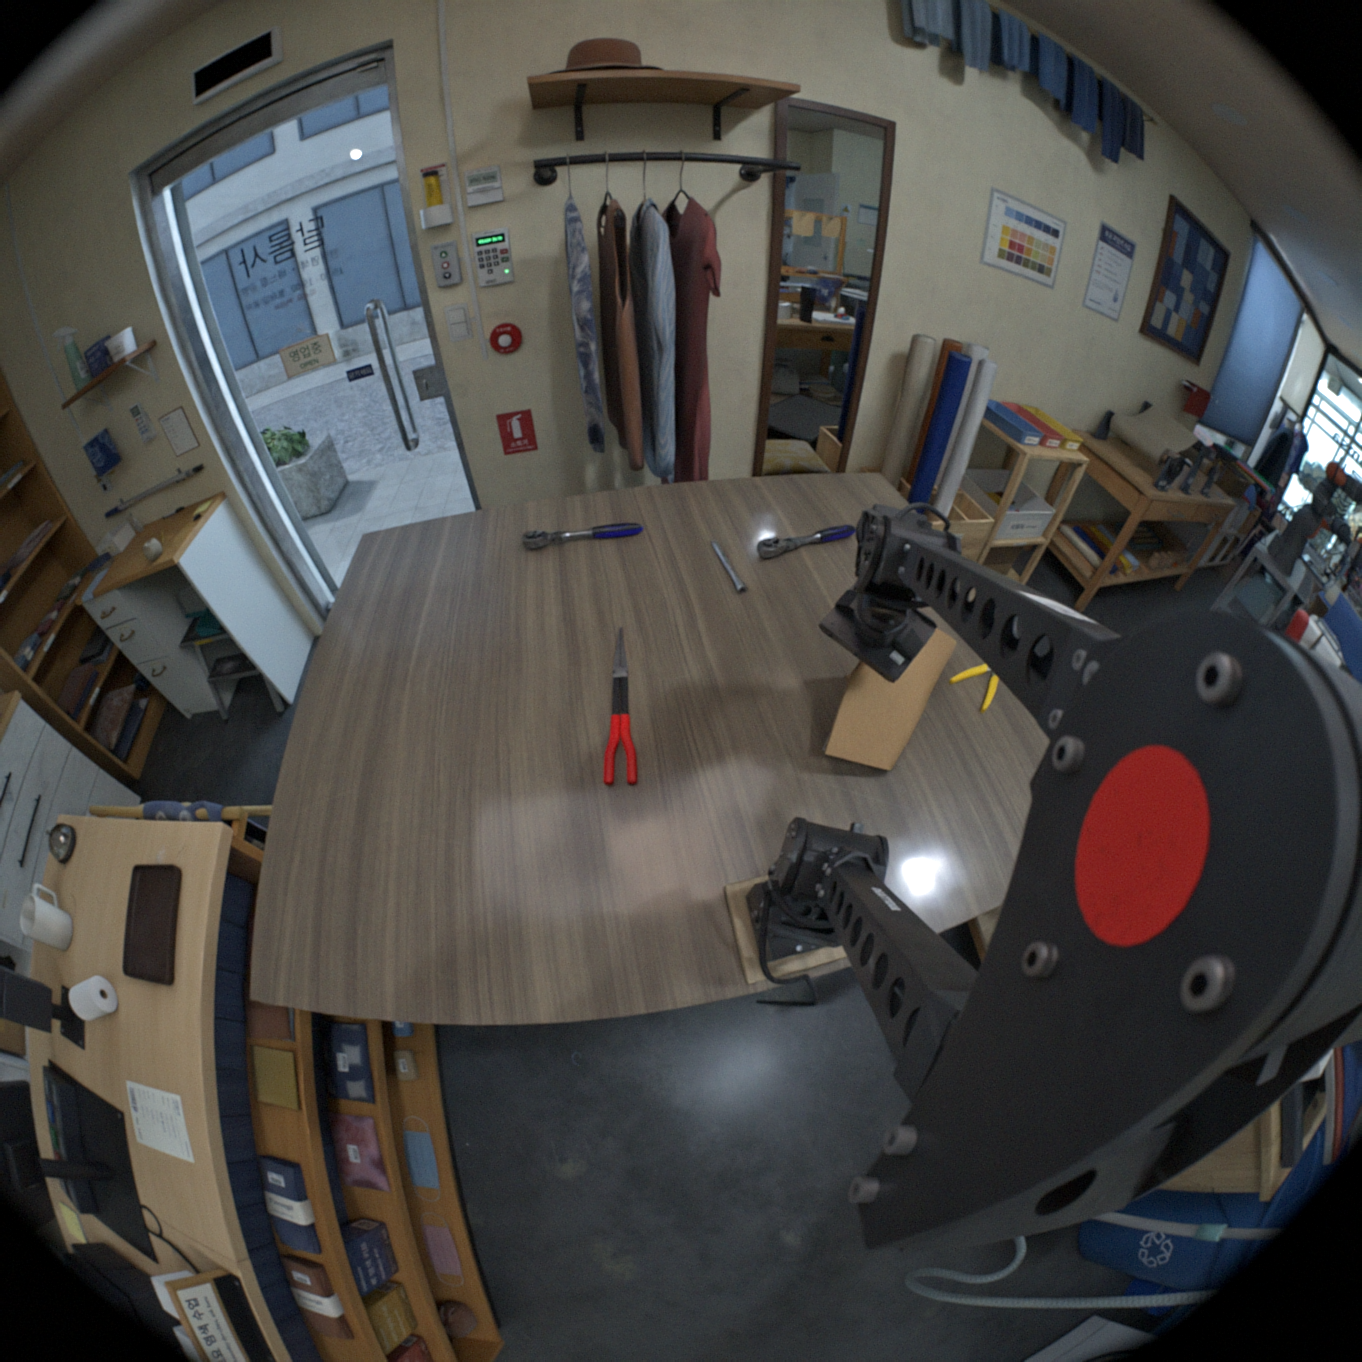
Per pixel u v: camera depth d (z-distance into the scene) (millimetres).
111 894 398
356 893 516
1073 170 760
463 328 1196
